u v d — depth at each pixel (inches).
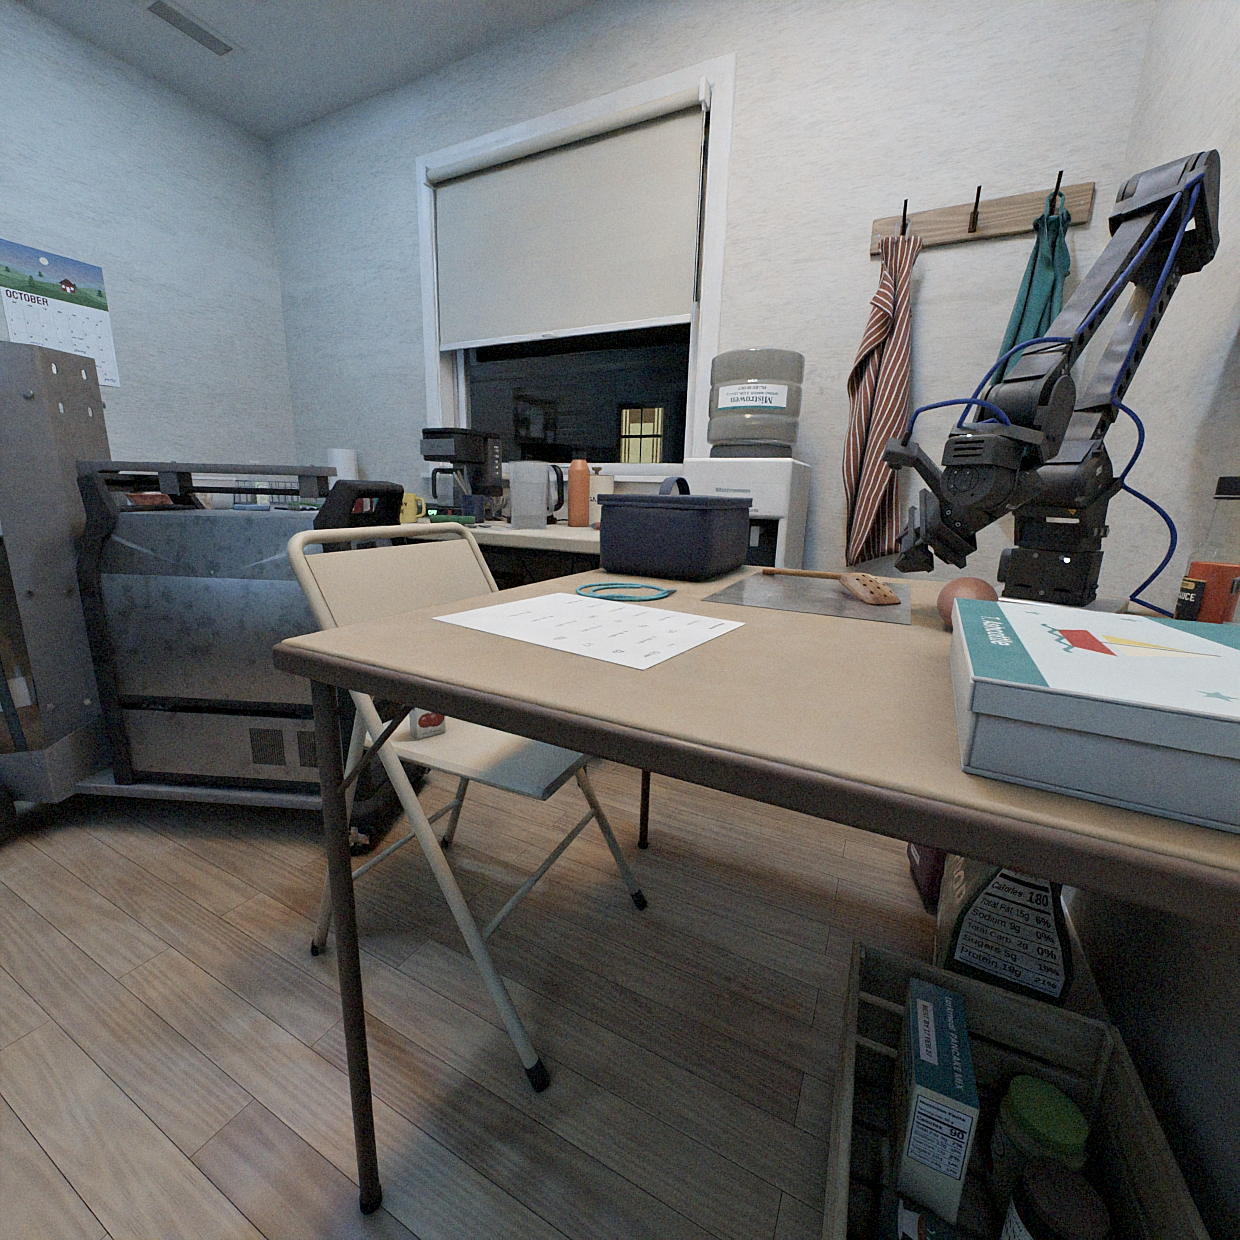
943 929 33.65
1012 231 56.48
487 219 84.16
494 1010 36.66
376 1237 25.45
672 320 73.65
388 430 101.81
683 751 13.09
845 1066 24.40
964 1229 26.23
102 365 86.06
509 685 16.18
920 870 47.42
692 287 72.03
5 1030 34.42
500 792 62.91
